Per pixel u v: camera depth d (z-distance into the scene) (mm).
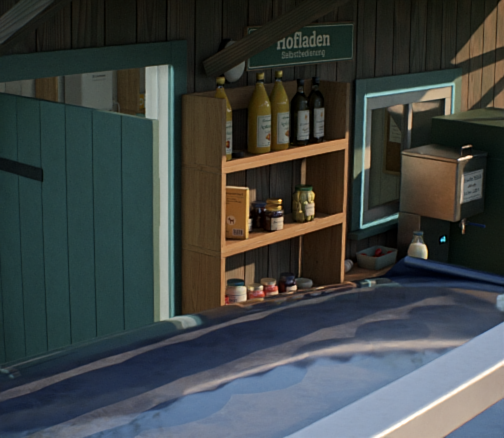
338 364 955
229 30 4003
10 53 3253
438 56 5183
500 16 5622
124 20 3594
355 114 4687
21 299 3093
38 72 3330
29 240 3009
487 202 4967
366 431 581
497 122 4982
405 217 4873
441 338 1045
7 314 3171
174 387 890
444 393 633
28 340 3101
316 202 4460
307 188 4249
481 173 4828
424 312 1143
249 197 4248
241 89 4052
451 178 4679
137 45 3637
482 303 1207
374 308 1151
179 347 1005
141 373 925
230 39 3982
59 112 2801
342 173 4348
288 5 4244
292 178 4443
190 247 3935
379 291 1256
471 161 4738
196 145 3830
